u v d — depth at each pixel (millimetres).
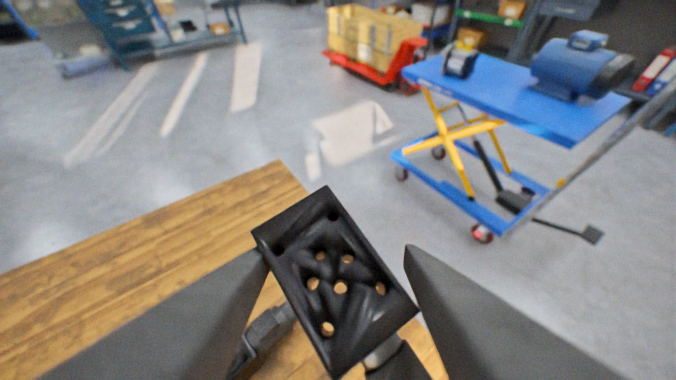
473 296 85
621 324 1130
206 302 80
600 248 1395
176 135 2302
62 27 3272
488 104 1024
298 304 106
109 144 2230
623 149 1991
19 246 1506
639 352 1055
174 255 463
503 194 1393
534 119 935
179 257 460
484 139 2133
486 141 2113
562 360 60
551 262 1345
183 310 77
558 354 62
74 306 403
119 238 492
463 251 1404
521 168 1868
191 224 511
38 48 4302
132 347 63
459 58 1147
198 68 3453
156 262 454
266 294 408
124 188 1832
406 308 106
